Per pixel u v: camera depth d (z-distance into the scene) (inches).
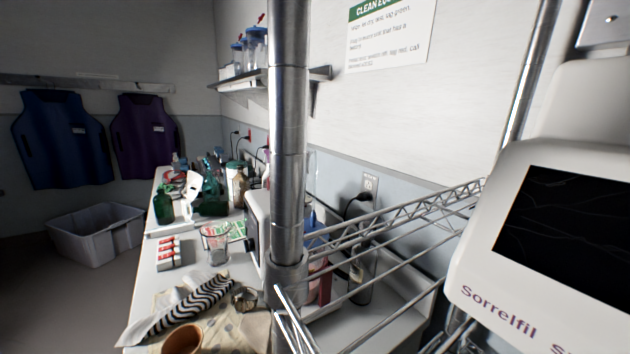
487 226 4.59
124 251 80.67
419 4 20.44
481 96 17.30
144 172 93.92
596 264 3.43
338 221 32.25
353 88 29.14
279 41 4.59
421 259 23.40
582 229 3.65
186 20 91.61
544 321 3.67
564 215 3.84
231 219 38.27
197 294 22.23
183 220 37.35
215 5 92.15
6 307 57.96
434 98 20.39
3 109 72.11
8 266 71.59
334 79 32.23
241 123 78.03
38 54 73.11
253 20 57.11
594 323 3.29
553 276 3.70
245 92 49.82
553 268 3.73
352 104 29.64
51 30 73.30
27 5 69.49
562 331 3.50
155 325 18.93
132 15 82.68
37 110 73.43
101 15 78.47
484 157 17.59
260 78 31.89
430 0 19.58
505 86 16.00
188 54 94.89
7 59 70.04
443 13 18.93
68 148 80.10
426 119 21.25
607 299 3.26
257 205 24.74
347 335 19.75
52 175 80.50
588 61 5.31
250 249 24.49
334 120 33.32
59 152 78.38
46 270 70.59
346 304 22.82
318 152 38.02
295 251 6.12
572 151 4.10
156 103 89.72
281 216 5.72
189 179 44.73
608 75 5.00
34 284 65.26
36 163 76.93
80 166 83.98
